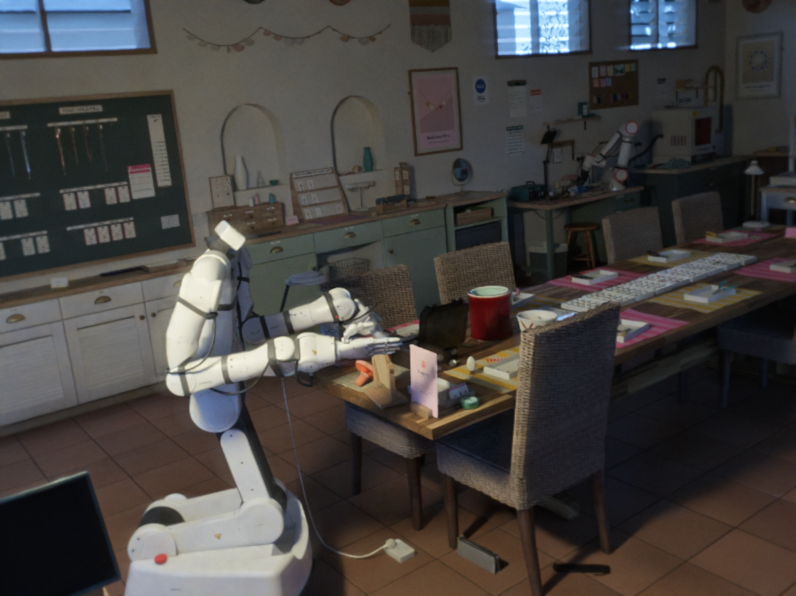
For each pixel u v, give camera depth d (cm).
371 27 608.5
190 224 540.0
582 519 325.9
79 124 489.0
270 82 564.5
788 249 442.0
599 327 268.1
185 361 228.7
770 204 642.9
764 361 439.2
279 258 538.2
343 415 455.2
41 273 486.9
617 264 440.6
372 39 607.3
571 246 783.5
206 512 272.1
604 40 769.6
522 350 253.3
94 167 498.0
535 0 718.3
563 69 741.3
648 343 306.4
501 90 698.2
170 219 531.5
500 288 334.0
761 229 497.2
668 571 287.1
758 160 829.3
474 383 279.1
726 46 891.1
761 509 322.5
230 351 244.1
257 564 245.7
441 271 377.5
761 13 852.1
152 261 531.4
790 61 838.0
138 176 515.3
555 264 695.0
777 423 398.4
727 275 397.1
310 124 588.6
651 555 297.5
